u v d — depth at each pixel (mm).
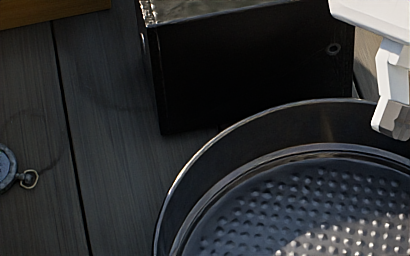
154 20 722
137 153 806
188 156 808
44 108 821
